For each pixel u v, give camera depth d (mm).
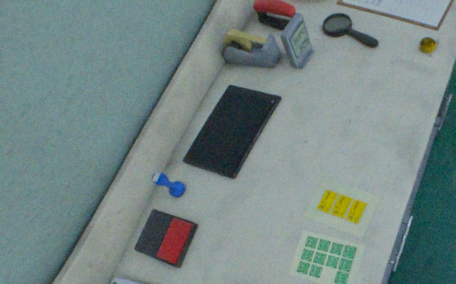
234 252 570
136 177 557
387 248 562
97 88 475
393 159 599
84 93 463
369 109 627
